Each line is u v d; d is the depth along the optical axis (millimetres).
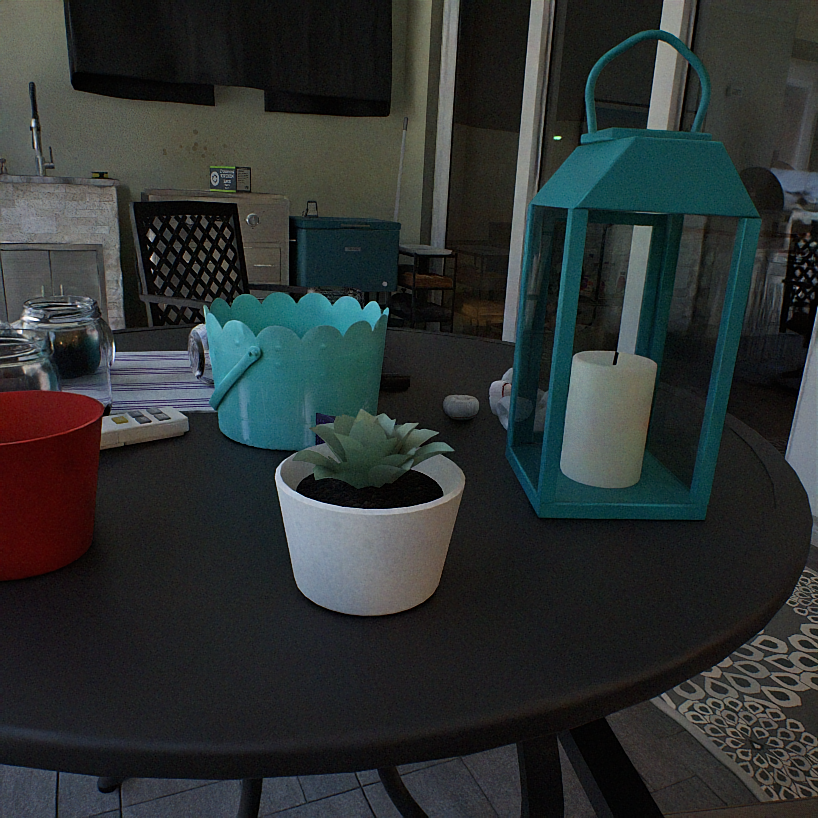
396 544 408
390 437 457
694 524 576
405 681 376
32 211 3310
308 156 4445
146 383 881
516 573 489
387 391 909
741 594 472
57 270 3419
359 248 3834
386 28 4143
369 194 4672
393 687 371
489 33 6493
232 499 581
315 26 4027
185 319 2580
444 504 415
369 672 382
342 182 4578
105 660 380
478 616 437
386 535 402
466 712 353
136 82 3860
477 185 6888
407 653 399
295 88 4098
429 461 486
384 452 434
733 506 614
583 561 509
